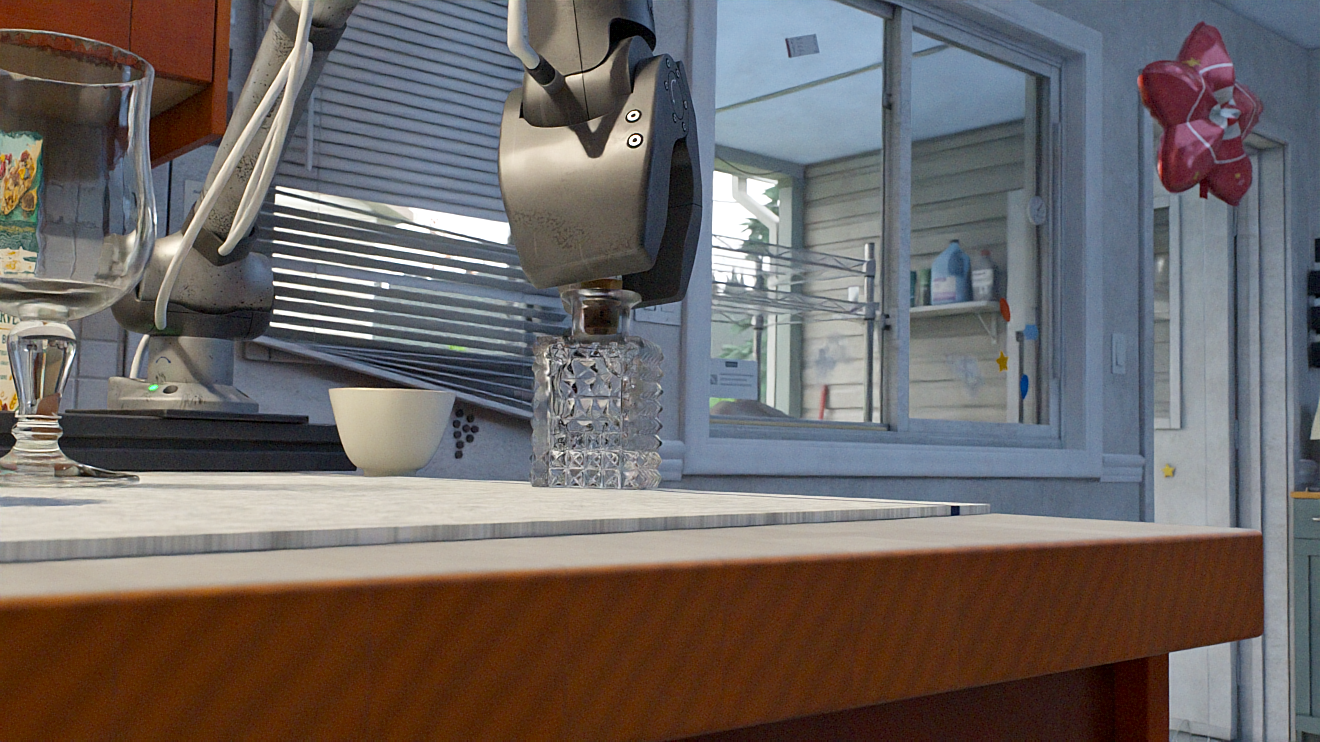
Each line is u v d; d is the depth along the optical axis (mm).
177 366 979
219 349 996
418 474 2075
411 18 2062
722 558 271
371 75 2008
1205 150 2805
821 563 290
